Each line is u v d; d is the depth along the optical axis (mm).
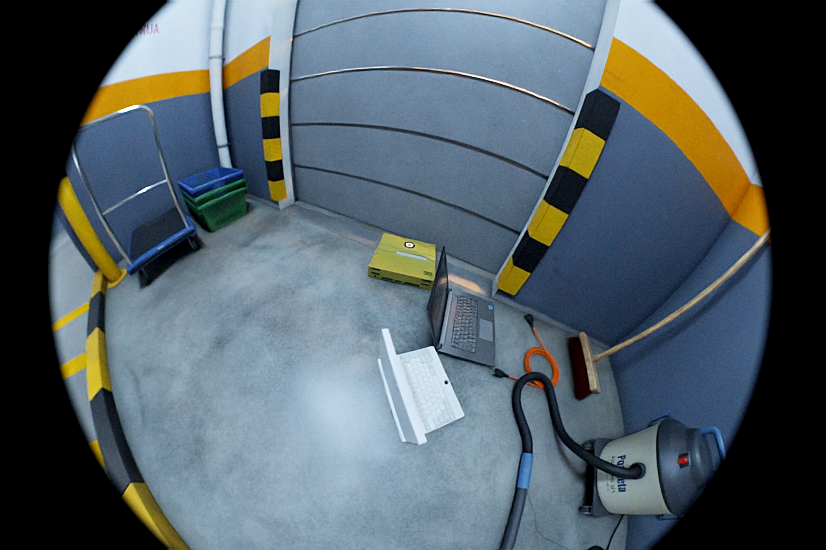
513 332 764
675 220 290
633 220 405
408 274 822
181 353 361
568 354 704
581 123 354
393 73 596
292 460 300
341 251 957
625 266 501
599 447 317
